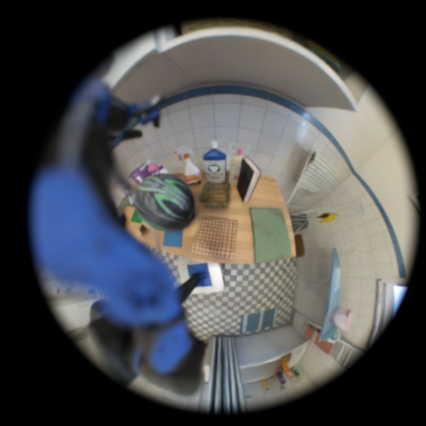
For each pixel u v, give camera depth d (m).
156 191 0.171
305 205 0.847
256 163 0.505
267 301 0.696
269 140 0.313
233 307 0.699
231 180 0.476
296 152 0.308
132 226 0.361
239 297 0.787
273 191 0.495
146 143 0.275
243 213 0.412
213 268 0.636
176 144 0.366
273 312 0.551
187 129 0.281
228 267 1.023
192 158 0.498
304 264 0.768
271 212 0.406
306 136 0.171
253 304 0.702
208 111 0.191
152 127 0.189
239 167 0.377
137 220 0.380
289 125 0.171
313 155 0.219
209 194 0.440
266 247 0.323
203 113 0.200
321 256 0.483
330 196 0.434
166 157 0.449
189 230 0.369
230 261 0.309
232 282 0.913
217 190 0.451
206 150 0.442
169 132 0.269
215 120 0.246
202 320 0.547
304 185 0.431
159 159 0.448
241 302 0.740
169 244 0.330
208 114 0.208
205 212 0.414
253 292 0.813
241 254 0.322
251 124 0.248
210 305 0.716
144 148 0.304
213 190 0.453
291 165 0.421
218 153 0.310
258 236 0.348
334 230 0.369
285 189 0.685
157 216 0.185
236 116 0.216
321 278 0.348
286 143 0.286
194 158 0.500
